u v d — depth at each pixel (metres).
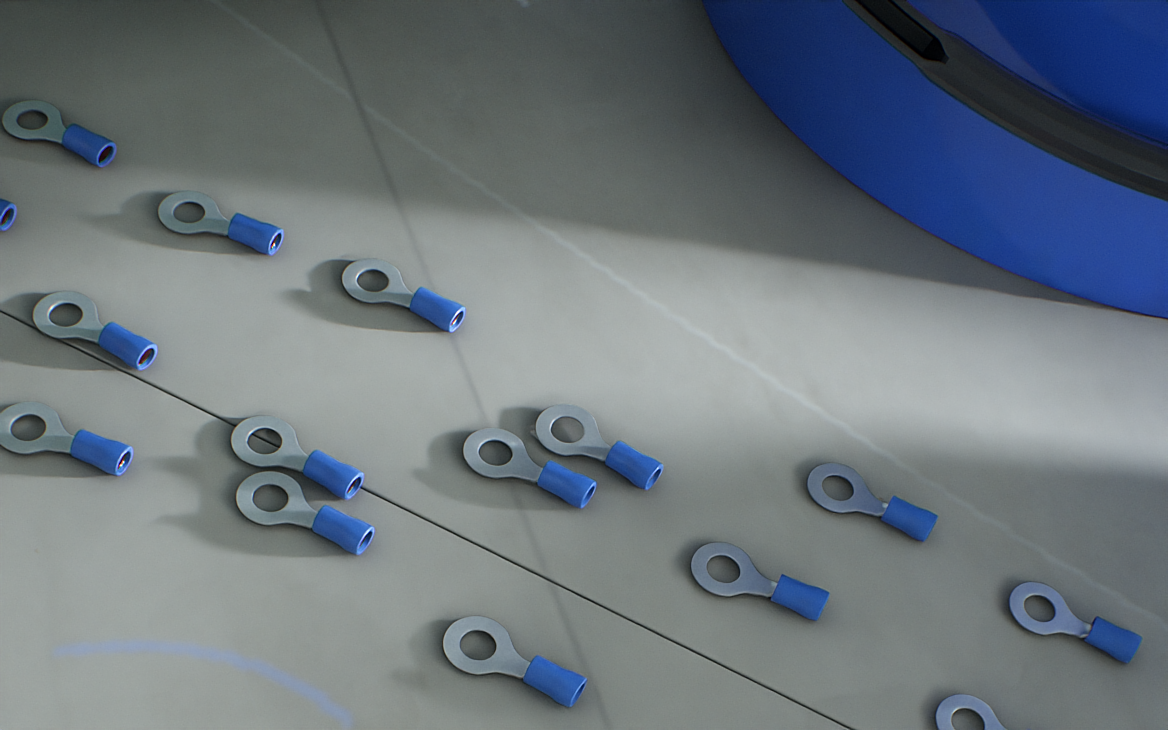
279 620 0.312
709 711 0.318
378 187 0.374
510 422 0.346
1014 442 0.368
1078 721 0.332
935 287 0.389
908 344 0.378
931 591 0.343
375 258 0.363
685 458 0.349
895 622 0.337
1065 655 0.340
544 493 0.338
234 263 0.355
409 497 0.331
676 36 0.420
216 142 0.373
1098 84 0.350
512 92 0.398
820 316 0.378
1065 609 0.345
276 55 0.391
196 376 0.338
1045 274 0.393
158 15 0.392
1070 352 0.386
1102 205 0.373
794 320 0.375
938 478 0.359
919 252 0.395
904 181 0.392
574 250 0.375
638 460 0.339
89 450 0.318
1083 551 0.356
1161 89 0.346
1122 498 0.366
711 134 0.403
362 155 0.379
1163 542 0.361
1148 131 0.355
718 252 0.382
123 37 0.386
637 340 0.364
